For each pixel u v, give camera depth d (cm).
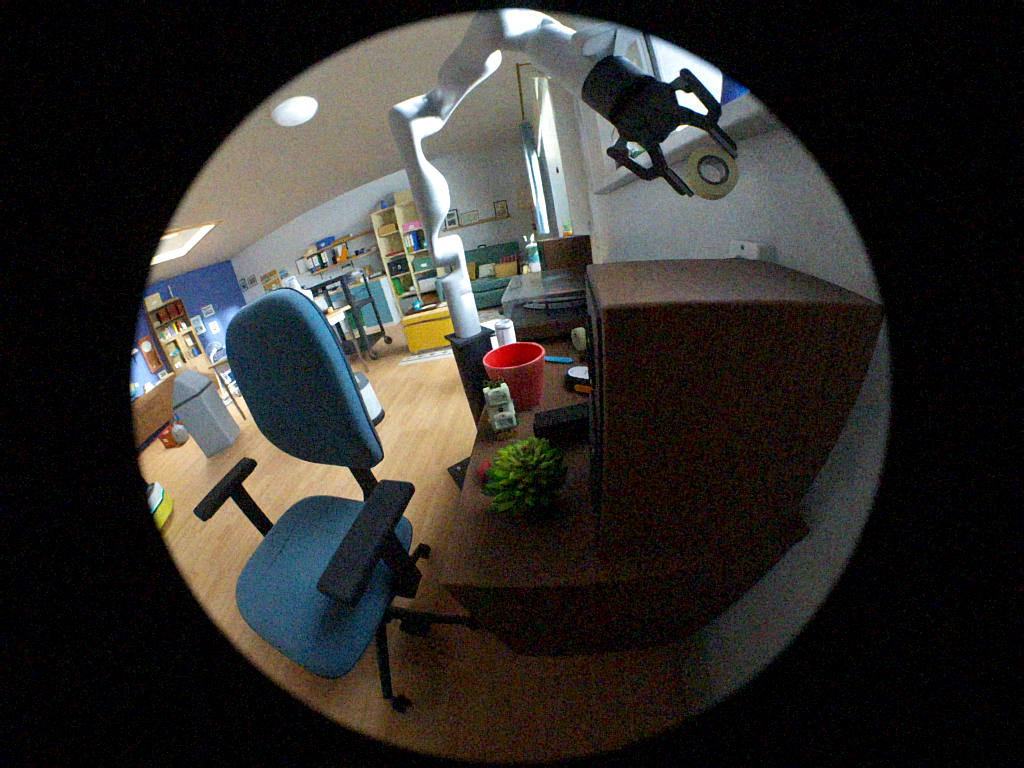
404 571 47.0
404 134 42.2
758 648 25.1
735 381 13.0
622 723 40.5
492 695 53.3
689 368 13.3
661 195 52.1
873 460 13.9
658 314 12.3
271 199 272.7
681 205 45.1
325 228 424.4
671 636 43.3
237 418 256.0
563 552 26.8
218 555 96.2
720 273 16.2
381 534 38.9
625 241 86.2
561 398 52.0
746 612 31.3
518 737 41.7
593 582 23.4
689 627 39.4
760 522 18.7
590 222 192.6
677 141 30.5
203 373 375.4
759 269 16.8
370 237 434.9
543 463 27.5
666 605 29.6
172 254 234.6
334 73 102.7
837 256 15.9
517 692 53.5
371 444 55.0
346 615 41.1
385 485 48.2
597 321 13.9
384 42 90.1
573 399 51.0
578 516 30.3
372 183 384.6
